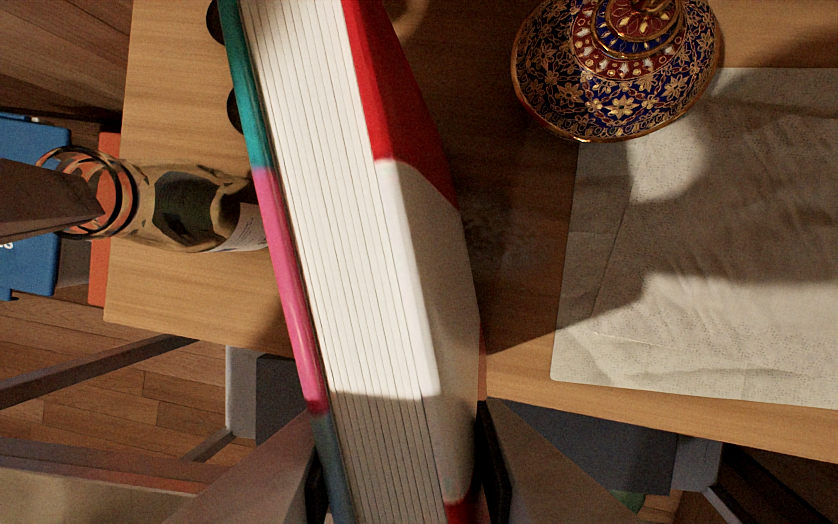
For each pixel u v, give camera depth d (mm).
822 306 246
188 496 300
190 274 310
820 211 241
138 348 666
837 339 247
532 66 193
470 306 184
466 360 119
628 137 201
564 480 78
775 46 237
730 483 864
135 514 309
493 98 263
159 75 295
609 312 265
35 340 1266
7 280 722
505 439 91
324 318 84
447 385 83
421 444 84
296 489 74
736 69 240
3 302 1268
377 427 85
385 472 86
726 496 773
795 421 259
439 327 83
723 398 264
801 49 236
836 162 237
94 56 555
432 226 95
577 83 184
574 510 70
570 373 275
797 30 235
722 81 242
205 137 295
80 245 756
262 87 79
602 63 177
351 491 89
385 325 82
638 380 269
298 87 78
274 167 81
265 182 79
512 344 280
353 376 85
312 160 80
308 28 77
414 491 86
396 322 82
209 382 1193
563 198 264
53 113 1089
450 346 90
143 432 1246
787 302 249
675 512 1038
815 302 247
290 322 82
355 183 79
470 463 90
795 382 255
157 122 299
